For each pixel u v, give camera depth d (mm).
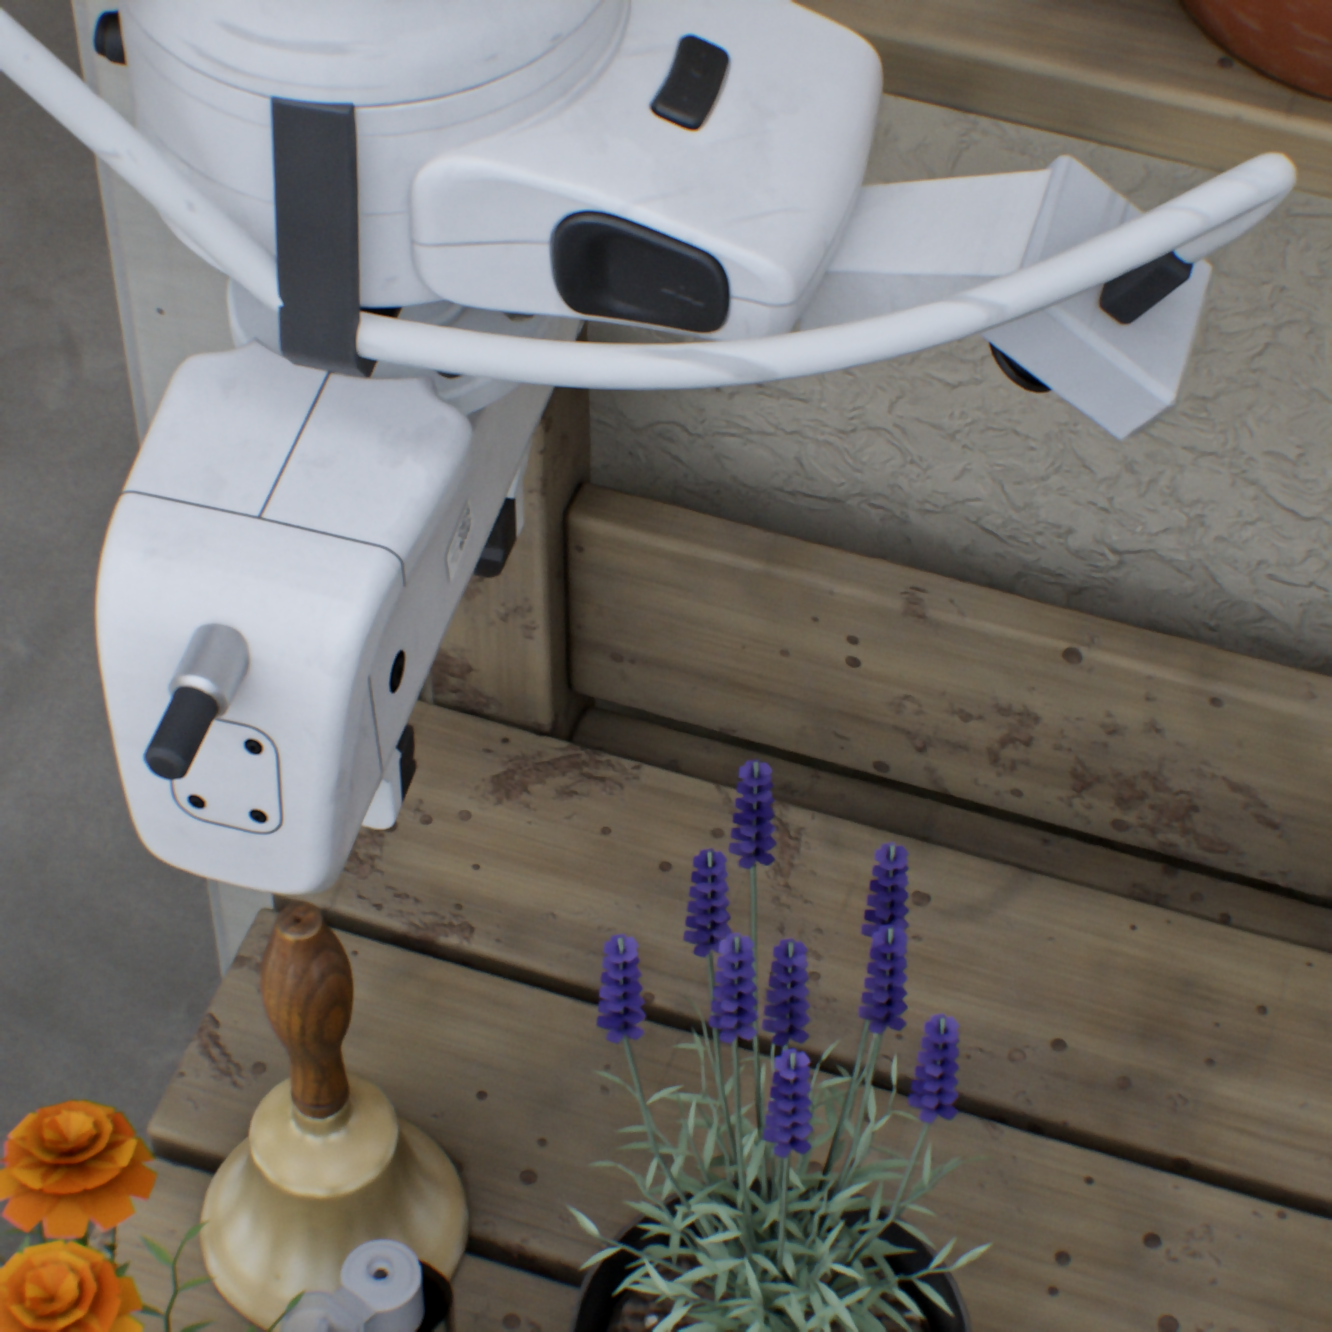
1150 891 1225
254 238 615
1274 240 1079
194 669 620
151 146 603
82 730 2347
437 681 1243
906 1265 1009
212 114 605
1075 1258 1106
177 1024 2200
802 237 614
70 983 2220
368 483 640
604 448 1250
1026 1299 1097
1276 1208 1117
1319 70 775
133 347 1300
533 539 1170
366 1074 1149
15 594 2422
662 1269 1003
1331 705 1129
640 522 1178
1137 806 1189
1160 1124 1138
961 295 595
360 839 1210
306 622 625
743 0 641
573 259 615
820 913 1191
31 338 2576
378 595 627
